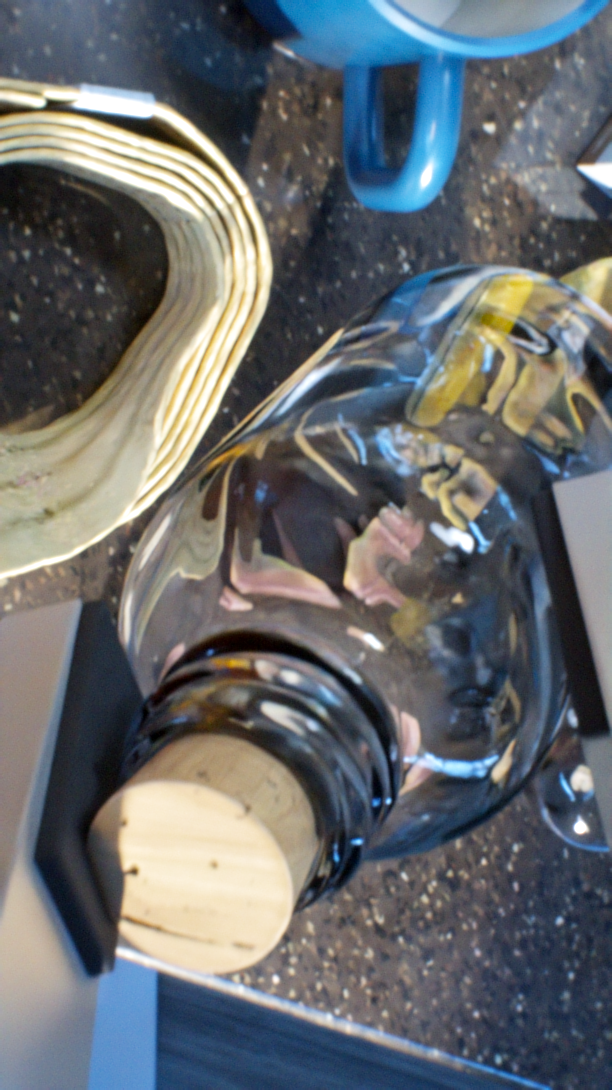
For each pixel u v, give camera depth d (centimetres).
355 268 52.0
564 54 52.6
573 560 13.4
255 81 50.2
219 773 12.6
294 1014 56.0
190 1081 155.9
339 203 51.5
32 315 49.6
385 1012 56.6
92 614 14.8
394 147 51.6
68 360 50.1
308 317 51.8
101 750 13.9
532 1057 58.4
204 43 49.6
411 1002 56.8
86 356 50.2
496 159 52.6
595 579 13.0
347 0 42.1
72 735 13.4
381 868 55.7
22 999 11.5
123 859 12.8
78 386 50.3
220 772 12.6
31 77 48.5
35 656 14.4
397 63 46.3
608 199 53.8
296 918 55.2
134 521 51.5
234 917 12.7
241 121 50.3
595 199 53.6
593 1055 59.1
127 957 54.0
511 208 53.0
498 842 56.6
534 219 53.2
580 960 58.3
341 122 51.1
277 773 12.9
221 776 12.5
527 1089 58.7
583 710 12.0
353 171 47.9
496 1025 57.8
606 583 12.9
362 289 52.1
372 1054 160.4
